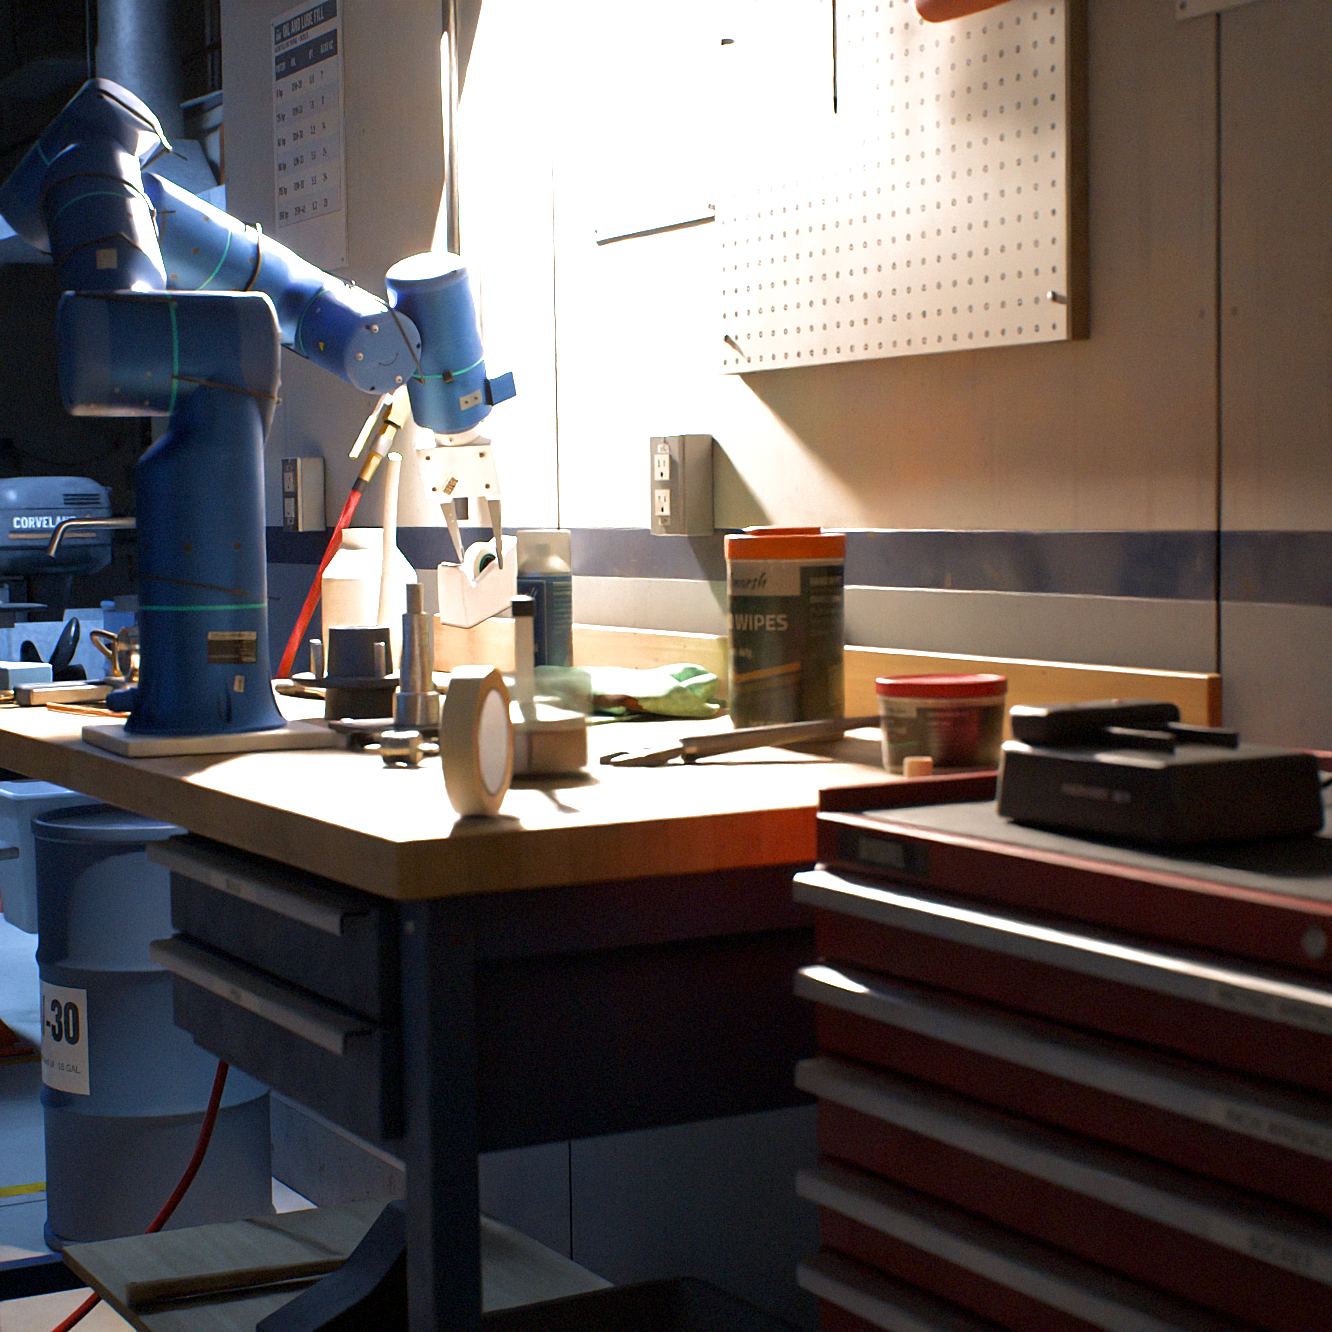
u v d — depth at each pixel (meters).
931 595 2.489
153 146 2.685
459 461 3.033
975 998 1.608
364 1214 3.315
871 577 2.581
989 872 1.575
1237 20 2.069
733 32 2.722
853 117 2.526
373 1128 1.880
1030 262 2.284
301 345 2.960
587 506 3.130
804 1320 2.762
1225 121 2.088
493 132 3.319
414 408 2.999
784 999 2.028
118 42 7.849
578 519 3.153
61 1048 3.804
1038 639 2.341
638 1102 1.968
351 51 3.734
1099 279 2.240
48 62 12.493
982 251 2.347
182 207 2.796
